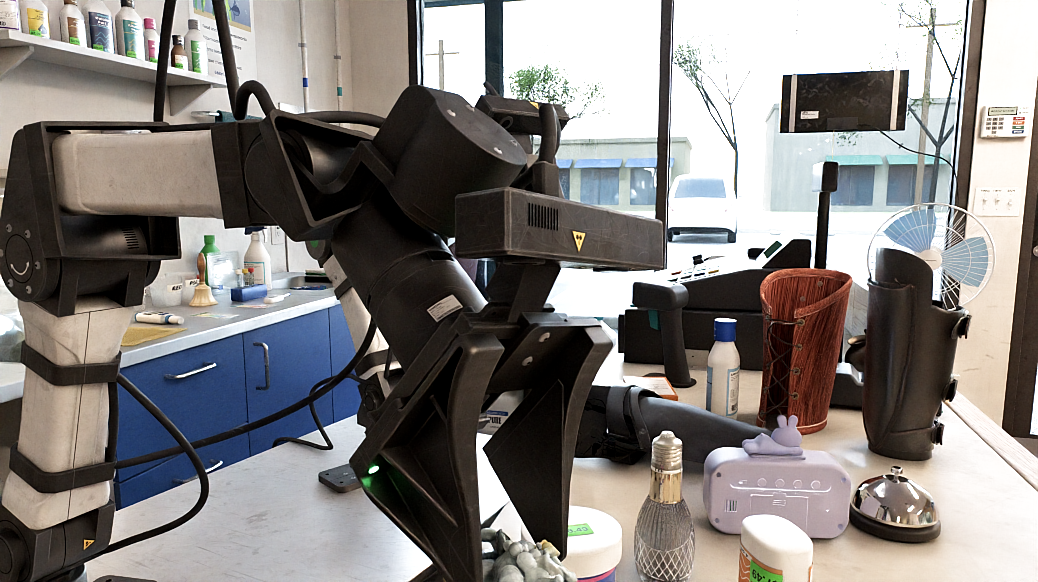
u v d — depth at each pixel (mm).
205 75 2266
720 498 694
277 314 2025
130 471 1565
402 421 313
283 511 913
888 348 857
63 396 546
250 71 2784
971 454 915
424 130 353
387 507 328
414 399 307
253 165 392
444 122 343
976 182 2867
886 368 865
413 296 356
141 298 566
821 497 682
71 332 529
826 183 1265
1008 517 738
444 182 351
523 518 379
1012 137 2805
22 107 1889
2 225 508
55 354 532
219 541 835
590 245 310
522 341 335
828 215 1321
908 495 691
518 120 760
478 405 309
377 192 389
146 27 2153
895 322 846
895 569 636
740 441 826
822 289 1049
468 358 288
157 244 563
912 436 880
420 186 355
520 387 375
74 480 576
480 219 276
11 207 499
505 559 326
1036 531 707
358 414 1025
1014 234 2857
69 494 582
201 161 428
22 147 483
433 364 327
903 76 2904
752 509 692
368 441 327
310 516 899
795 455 696
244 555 803
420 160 353
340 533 854
